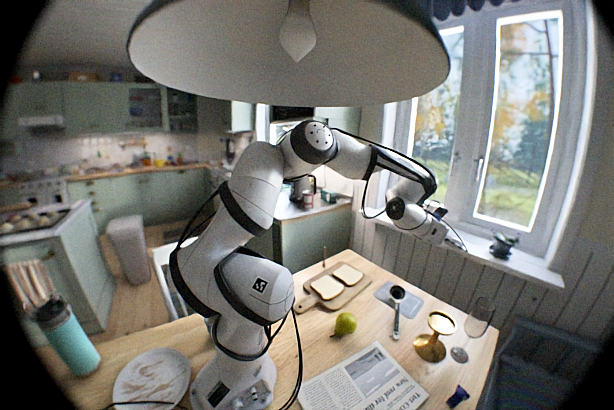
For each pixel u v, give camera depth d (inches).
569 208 20.94
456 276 35.94
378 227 50.69
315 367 17.74
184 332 19.82
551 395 14.39
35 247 26.93
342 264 35.36
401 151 49.10
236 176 14.21
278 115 53.63
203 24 8.36
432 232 22.02
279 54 13.28
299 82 15.72
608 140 16.11
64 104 66.87
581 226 19.67
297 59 9.60
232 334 11.40
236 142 138.50
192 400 12.69
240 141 130.69
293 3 8.48
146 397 11.81
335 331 21.50
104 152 92.49
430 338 19.19
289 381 16.12
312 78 15.46
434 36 4.44
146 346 16.85
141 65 6.52
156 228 101.20
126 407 10.30
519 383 17.83
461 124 37.12
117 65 82.25
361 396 14.61
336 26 10.79
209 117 129.52
